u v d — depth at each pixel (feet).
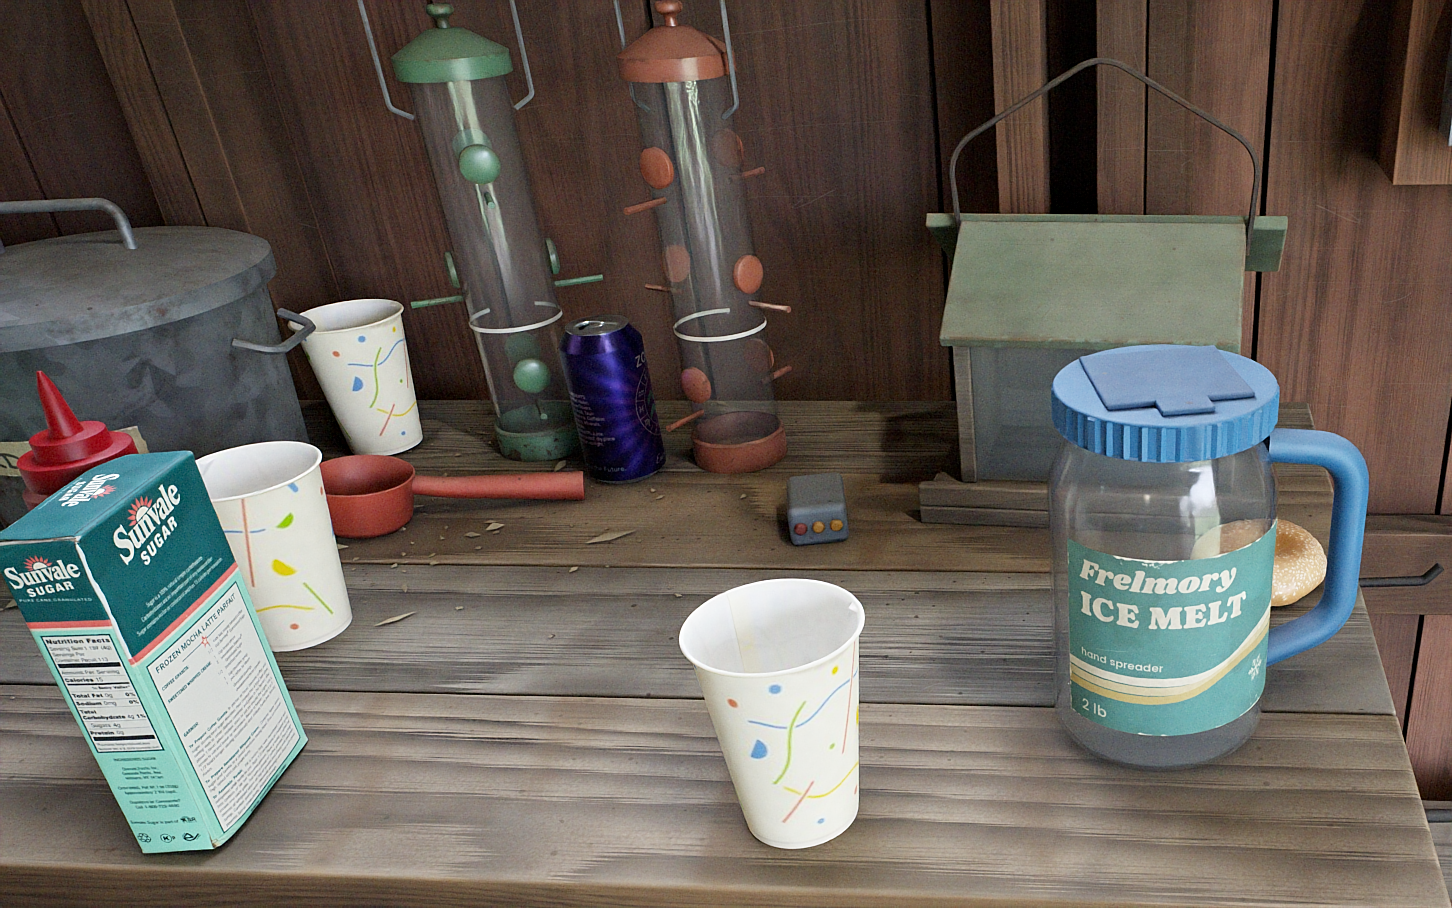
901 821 2.002
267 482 2.525
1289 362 3.754
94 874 1.972
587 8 3.384
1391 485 3.935
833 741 1.866
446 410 3.604
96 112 3.630
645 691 2.340
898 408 3.522
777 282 3.748
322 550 2.459
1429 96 3.070
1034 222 2.784
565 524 2.947
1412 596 3.958
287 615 2.451
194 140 3.351
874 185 3.580
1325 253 3.581
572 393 3.014
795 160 3.560
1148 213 3.263
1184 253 2.698
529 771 2.139
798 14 3.361
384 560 2.819
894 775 2.103
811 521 2.785
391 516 2.888
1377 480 3.930
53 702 2.360
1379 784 2.050
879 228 3.642
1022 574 2.685
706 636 1.902
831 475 2.913
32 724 2.300
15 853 1.992
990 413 3.098
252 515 2.321
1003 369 3.831
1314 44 3.303
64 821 2.057
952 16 3.331
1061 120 3.446
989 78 3.404
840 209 3.622
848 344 3.832
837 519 2.794
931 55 3.432
